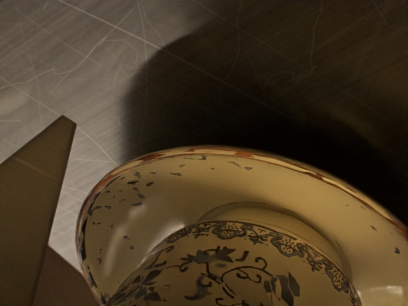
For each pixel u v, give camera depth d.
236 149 0.300
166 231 0.350
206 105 0.321
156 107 0.328
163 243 0.320
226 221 0.316
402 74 0.292
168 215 0.344
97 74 0.327
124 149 0.344
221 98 0.318
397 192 0.320
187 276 0.296
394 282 0.331
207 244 0.307
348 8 0.284
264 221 0.326
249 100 0.315
